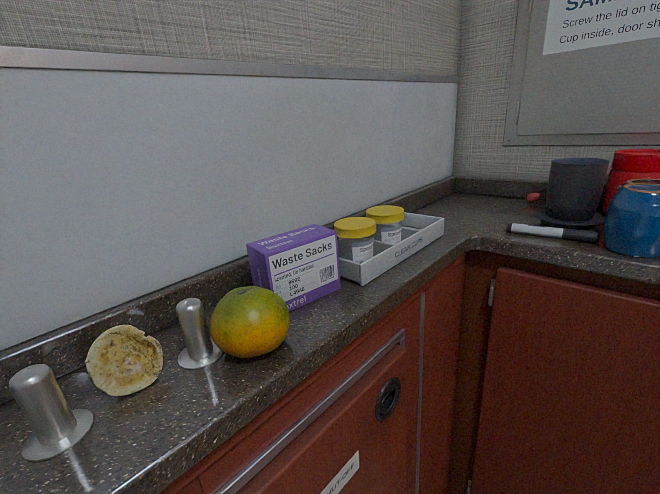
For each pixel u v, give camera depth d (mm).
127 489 229
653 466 540
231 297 333
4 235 292
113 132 335
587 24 647
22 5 274
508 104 791
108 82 324
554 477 667
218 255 449
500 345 655
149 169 366
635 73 624
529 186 805
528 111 756
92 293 350
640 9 595
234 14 403
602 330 528
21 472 241
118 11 321
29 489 229
